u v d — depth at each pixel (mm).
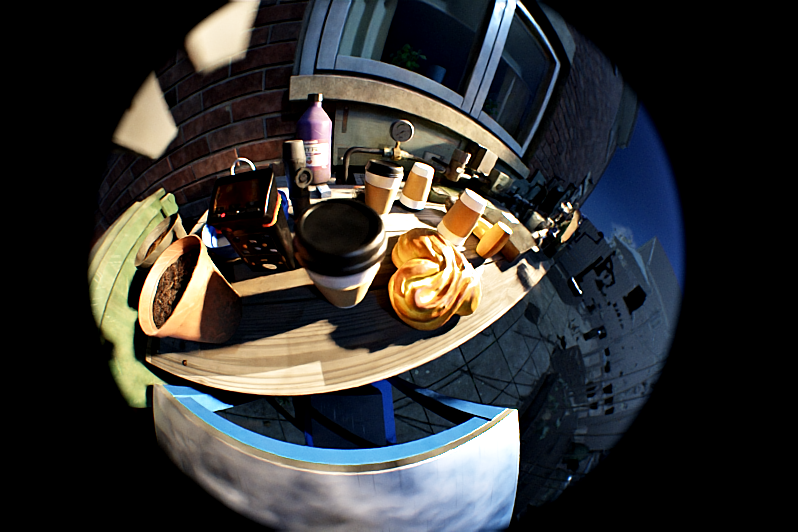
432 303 135
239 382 63
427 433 450
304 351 110
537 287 1582
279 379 84
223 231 86
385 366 119
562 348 871
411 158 389
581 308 1568
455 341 147
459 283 149
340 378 102
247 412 284
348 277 78
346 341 128
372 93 230
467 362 815
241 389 59
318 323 133
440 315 136
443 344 143
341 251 69
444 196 376
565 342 878
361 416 377
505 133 431
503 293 215
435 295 145
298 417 402
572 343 913
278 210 112
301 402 474
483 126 415
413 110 288
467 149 435
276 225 111
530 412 396
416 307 132
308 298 152
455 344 145
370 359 121
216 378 51
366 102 248
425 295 140
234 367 70
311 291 154
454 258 174
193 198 215
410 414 544
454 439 65
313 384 92
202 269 55
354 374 108
